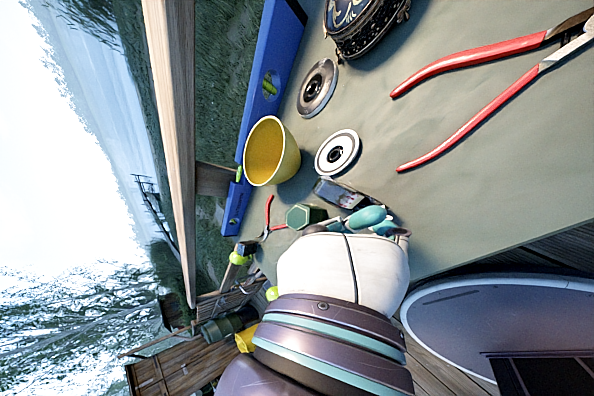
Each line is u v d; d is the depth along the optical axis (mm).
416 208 162
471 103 120
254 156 252
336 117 189
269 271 419
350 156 183
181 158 257
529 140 108
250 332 2115
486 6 104
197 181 313
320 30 173
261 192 337
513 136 112
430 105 134
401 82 142
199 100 2397
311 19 176
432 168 145
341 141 186
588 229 404
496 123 115
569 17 89
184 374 2131
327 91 181
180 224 406
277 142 235
